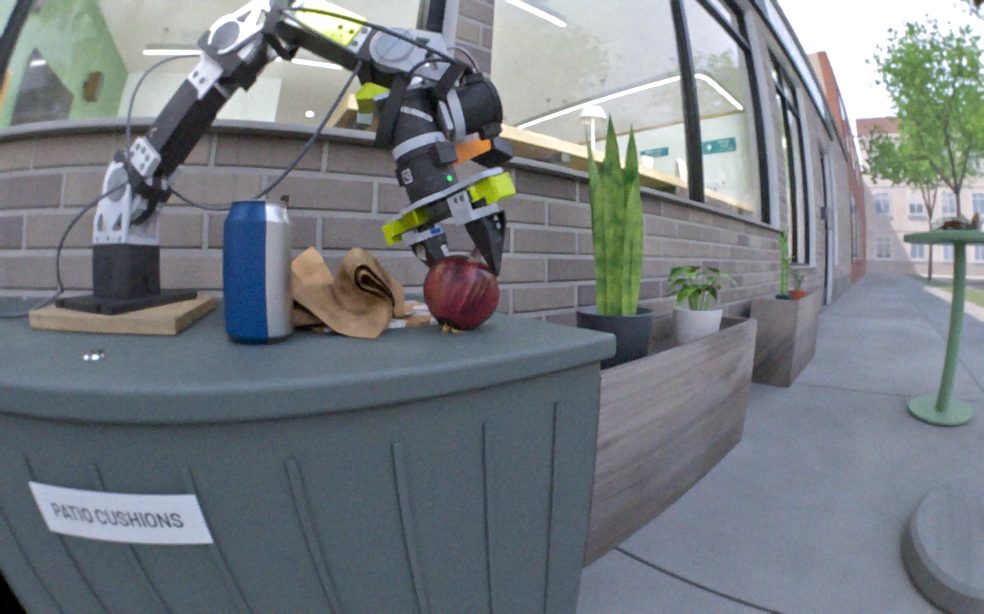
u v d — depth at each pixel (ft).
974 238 2.220
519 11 11.026
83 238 1.077
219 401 0.552
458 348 1.036
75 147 0.974
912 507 1.603
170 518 0.446
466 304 1.206
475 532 0.971
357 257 1.233
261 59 1.077
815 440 3.334
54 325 0.527
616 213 2.595
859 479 2.335
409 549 0.825
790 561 1.682
